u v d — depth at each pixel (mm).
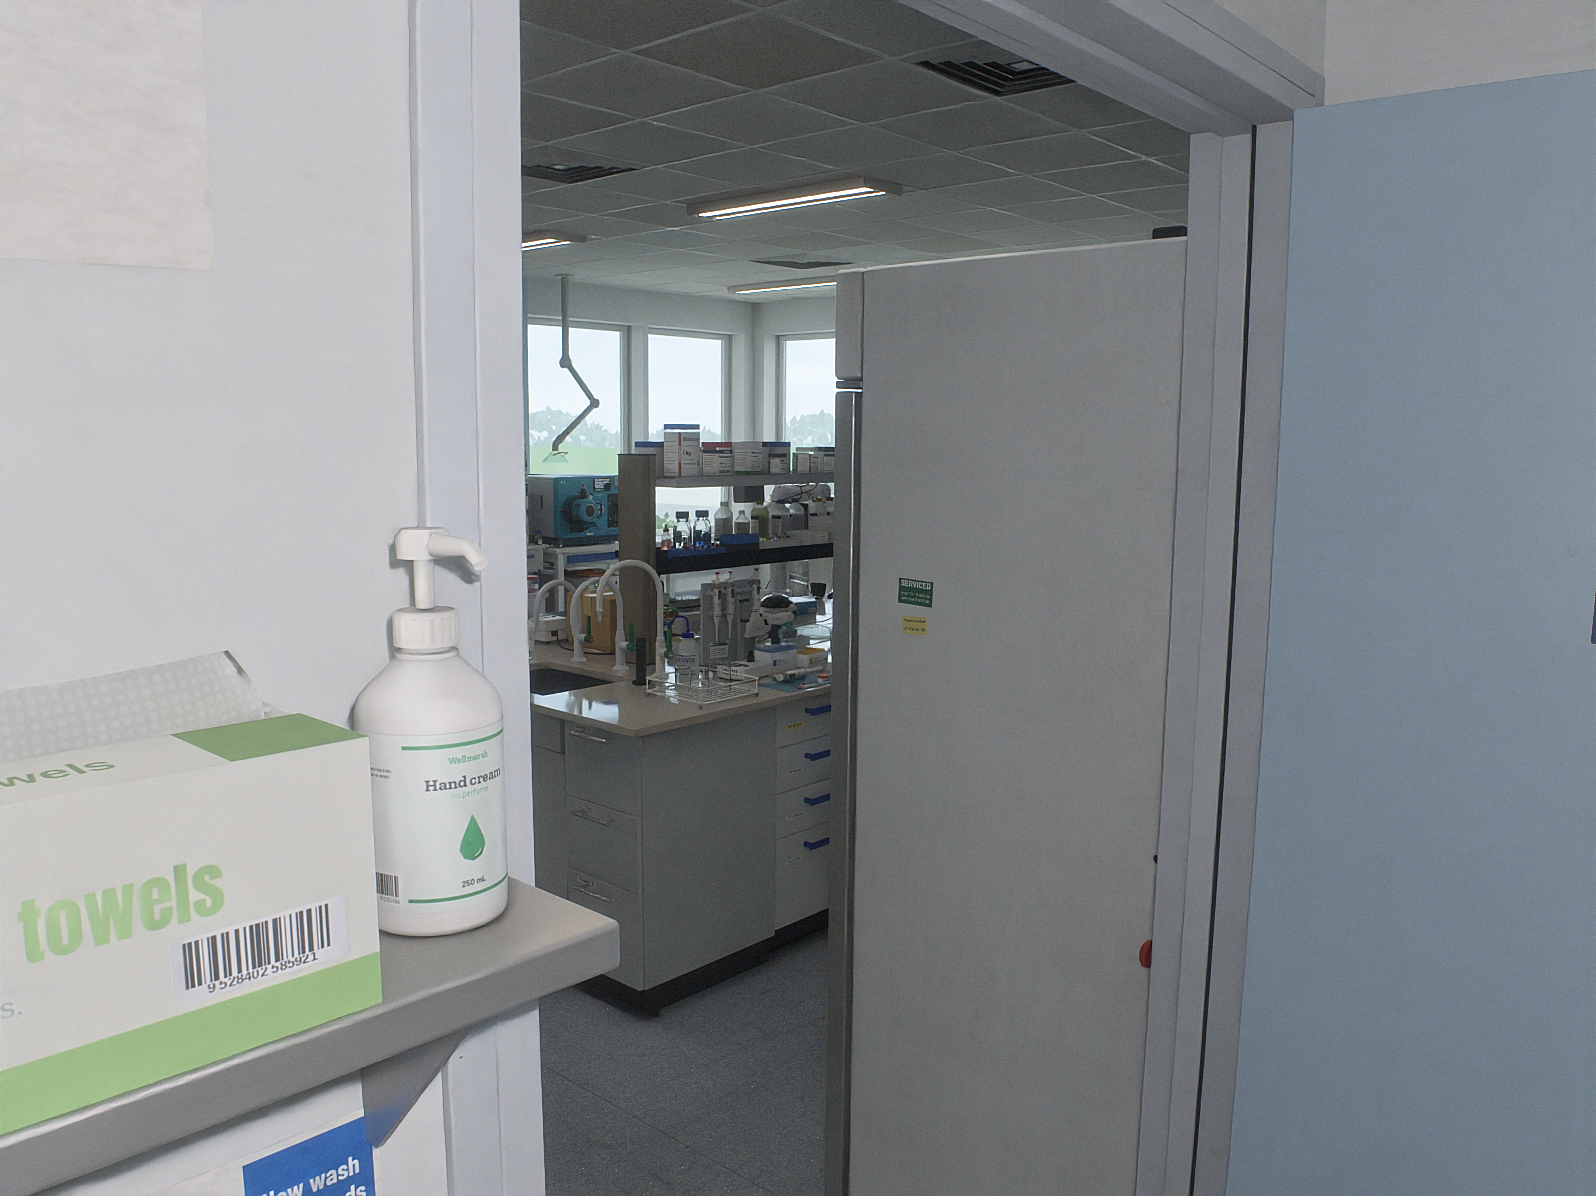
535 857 3839
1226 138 1408
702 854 3697
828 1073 2276
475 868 508
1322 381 1326
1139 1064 1840
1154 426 1730
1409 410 1269
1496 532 1225
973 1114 2060
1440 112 1218
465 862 505
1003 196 6116
